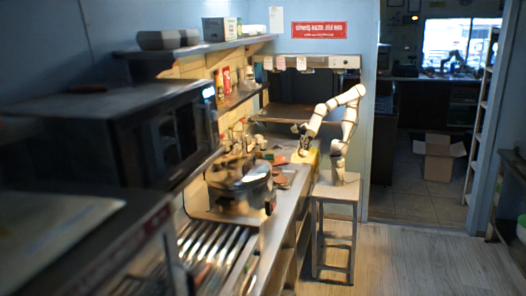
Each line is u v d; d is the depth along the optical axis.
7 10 0.829
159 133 0.858
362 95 2.086
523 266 2.011
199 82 1.097
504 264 2.326
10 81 0.841
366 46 2.342
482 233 2.594
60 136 0.740
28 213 0.570
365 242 2.571
